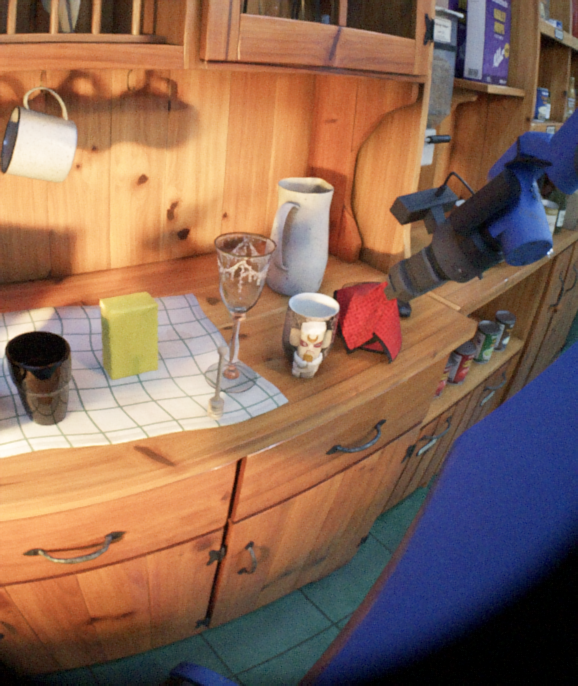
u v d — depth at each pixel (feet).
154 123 3.125
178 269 3.293
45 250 2.974
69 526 1.517
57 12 1.940
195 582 2.075
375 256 3.407
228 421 1.870
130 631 2.006
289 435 1.888
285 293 2.980
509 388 4.331
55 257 3.017
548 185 5.503
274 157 3.647
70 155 1.955
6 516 1.313
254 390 2.082
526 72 3.893
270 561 2.389
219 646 2.504
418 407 2.595
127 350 2.094
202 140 3.321
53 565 1.540
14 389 1.942
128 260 3.273
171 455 1.665
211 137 3.348
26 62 1.720
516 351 4.127
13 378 1.658
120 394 2.008
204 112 3.276
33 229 2.905
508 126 4.157
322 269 2.969
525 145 1.515
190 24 1.995
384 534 3.687
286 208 2.777
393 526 3.775
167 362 2.273
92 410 1.882
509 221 1.539
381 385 2.150
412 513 3.908
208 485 1.811
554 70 4.624
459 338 2.492
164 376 2.162
